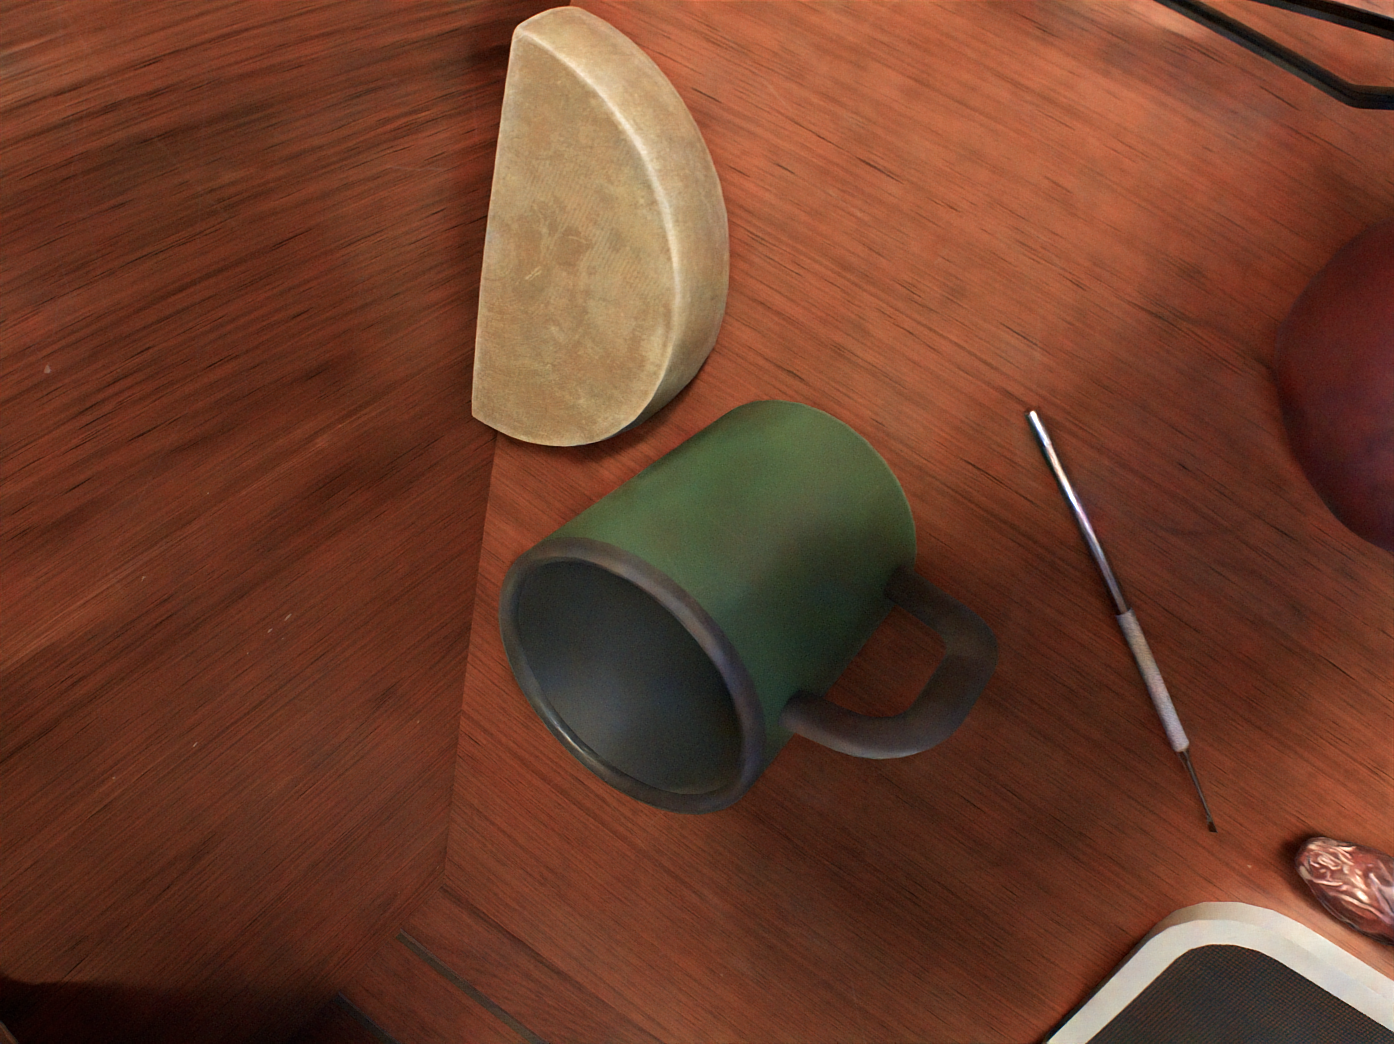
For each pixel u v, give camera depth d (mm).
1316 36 210
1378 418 183
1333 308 191
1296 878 319
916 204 286
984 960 421
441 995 625
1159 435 279
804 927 476
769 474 305
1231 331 255
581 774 512
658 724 335
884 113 278
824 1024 508
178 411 277
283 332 295
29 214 204
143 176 225
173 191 235
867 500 317
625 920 561
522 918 630
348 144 274
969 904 409
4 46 177
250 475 317
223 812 405
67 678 291
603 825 524
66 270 221
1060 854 371
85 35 191
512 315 346
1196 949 356
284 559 355
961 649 297
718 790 296
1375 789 289
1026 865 382
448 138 306
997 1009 432
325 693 425
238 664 363
